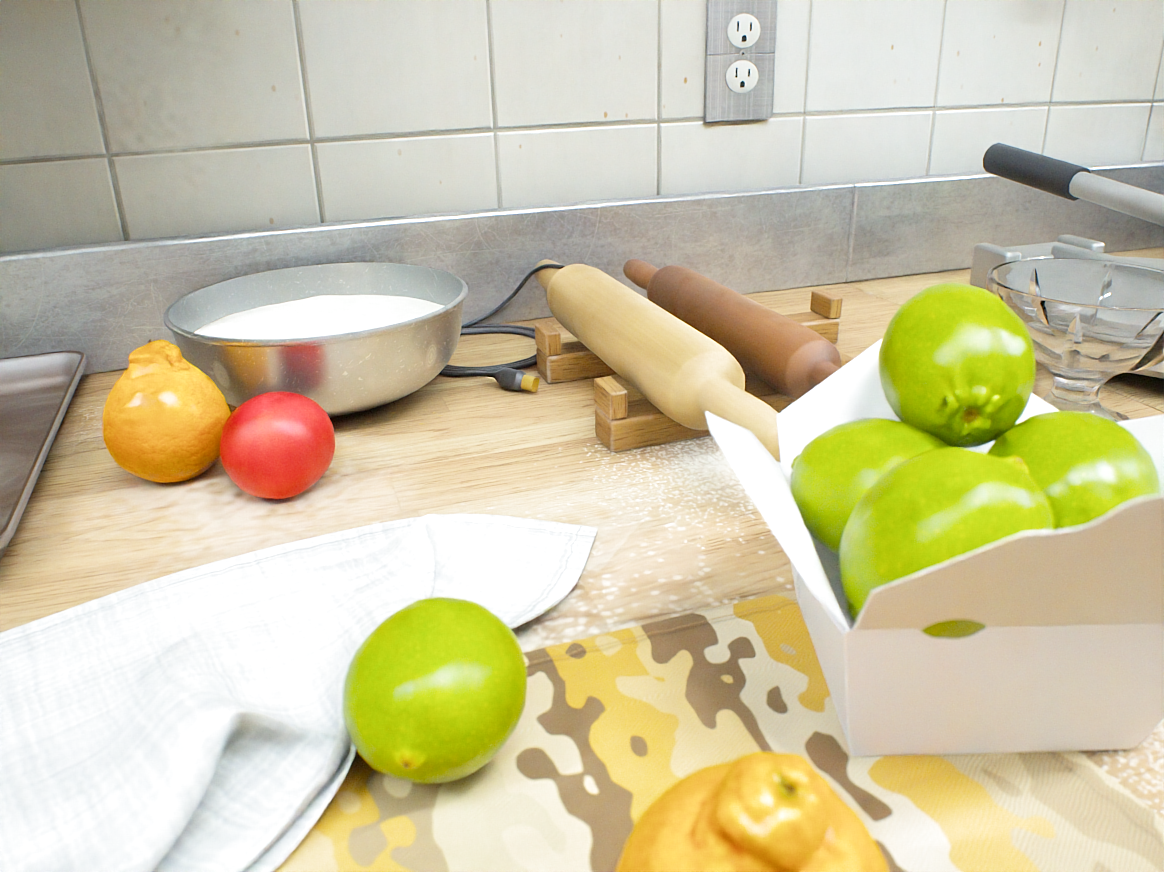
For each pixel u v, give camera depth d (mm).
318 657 369
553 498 503
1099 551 233
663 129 820
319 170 735
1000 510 261
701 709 340
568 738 328
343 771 299
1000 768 308
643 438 557
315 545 457
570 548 449
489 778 310
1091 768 306
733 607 401
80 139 669
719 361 507
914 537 266
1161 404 609
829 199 877
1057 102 954
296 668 363
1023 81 930
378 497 508
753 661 366
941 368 328
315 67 706
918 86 891
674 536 462
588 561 442
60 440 592
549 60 764
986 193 937
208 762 280
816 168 887
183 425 503
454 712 276
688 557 443
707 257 856
